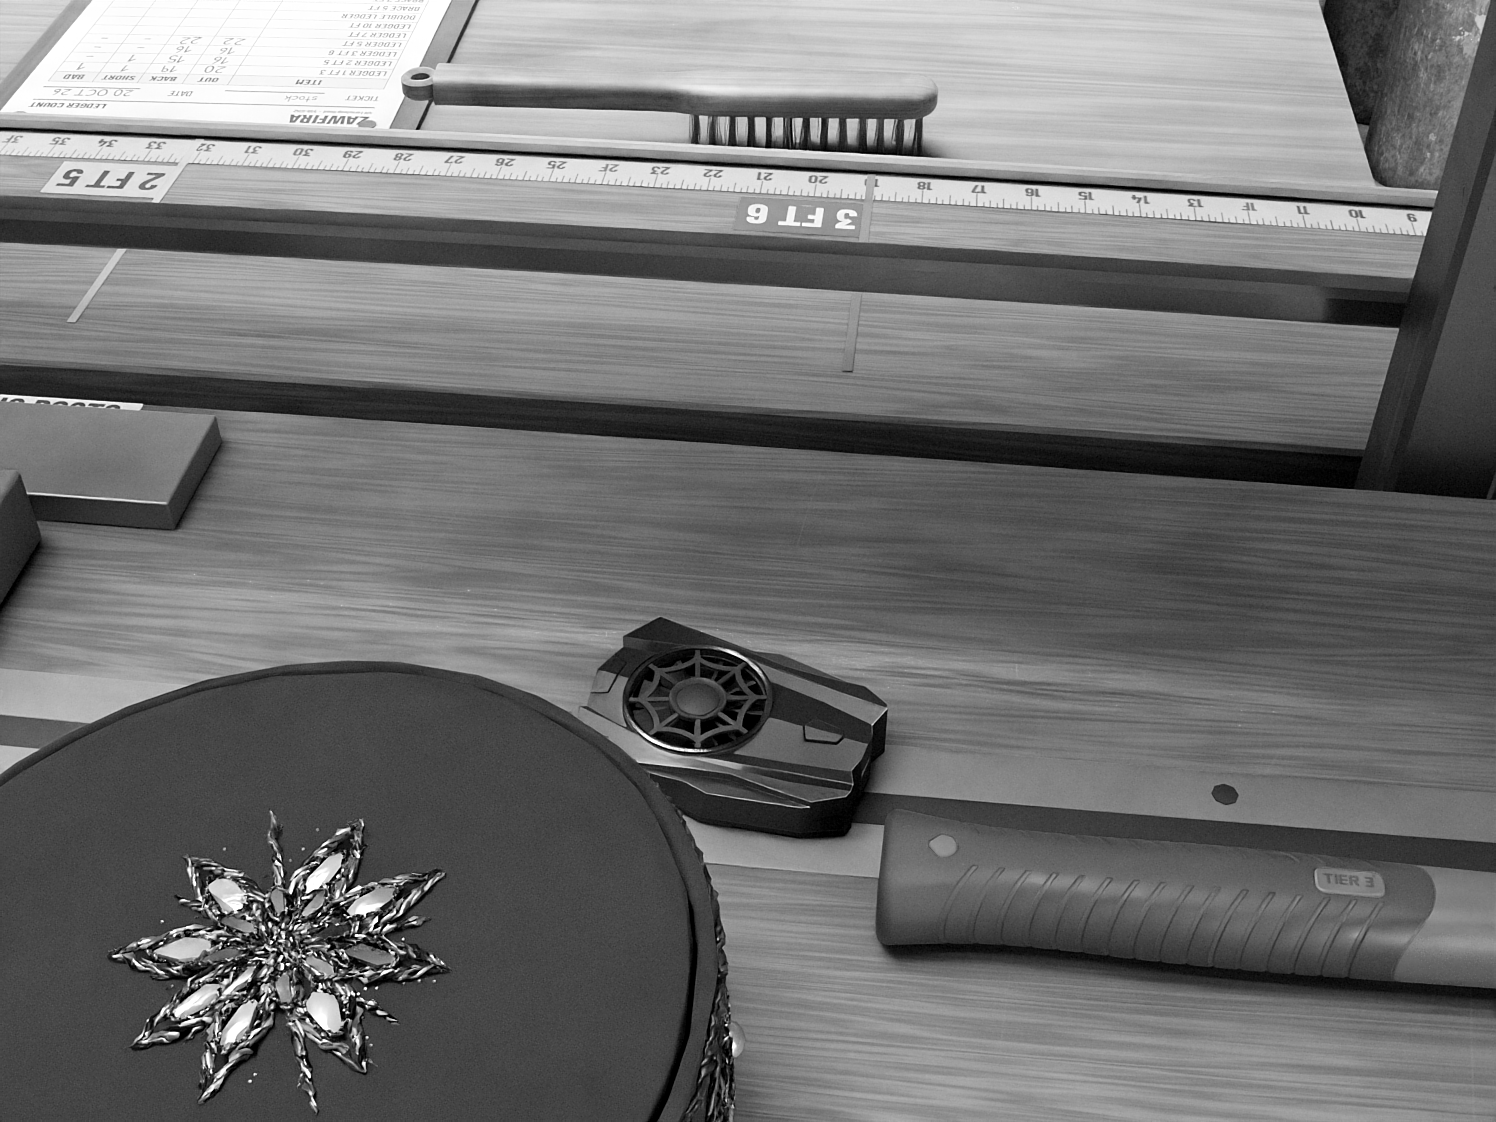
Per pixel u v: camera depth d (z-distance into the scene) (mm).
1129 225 819
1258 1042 451
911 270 666
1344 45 2555
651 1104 335
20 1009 346
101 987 350
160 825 383
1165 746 527
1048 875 455
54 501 596
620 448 633
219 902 364
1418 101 2364
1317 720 534
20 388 748
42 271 790
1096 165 904
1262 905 448
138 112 938
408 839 380
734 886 488
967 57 995
